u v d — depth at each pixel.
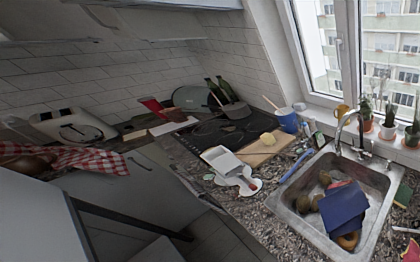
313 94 1.006
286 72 0.923
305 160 0.800
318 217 0.720
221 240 1.232
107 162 0.811
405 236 0.519
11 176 0.579
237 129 1.012
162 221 1.124
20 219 0.465
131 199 0.961
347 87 0.821
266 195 0.634
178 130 1.002
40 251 0.426
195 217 1.355
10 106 0.772
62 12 0.810
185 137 0.933
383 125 0.743
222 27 0.844
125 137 0.914
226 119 1.114
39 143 0.857
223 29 0.850
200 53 1.158
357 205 0.636
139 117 1.081
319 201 0.634
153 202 1.052
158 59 1.121
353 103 0.899
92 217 0.856
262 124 1.067
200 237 1.247
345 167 0.883
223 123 1.069
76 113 0.807
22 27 0.746
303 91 1.035
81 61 0.887
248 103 1.326
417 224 0.551
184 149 0.854
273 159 0.802
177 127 1.029
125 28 0.735
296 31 0.802
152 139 0.937
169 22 0.831
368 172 0.792
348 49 0.693
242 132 0.985
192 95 1.163
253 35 0.755
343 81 0.809
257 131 0.997
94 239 0.885
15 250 0.392
